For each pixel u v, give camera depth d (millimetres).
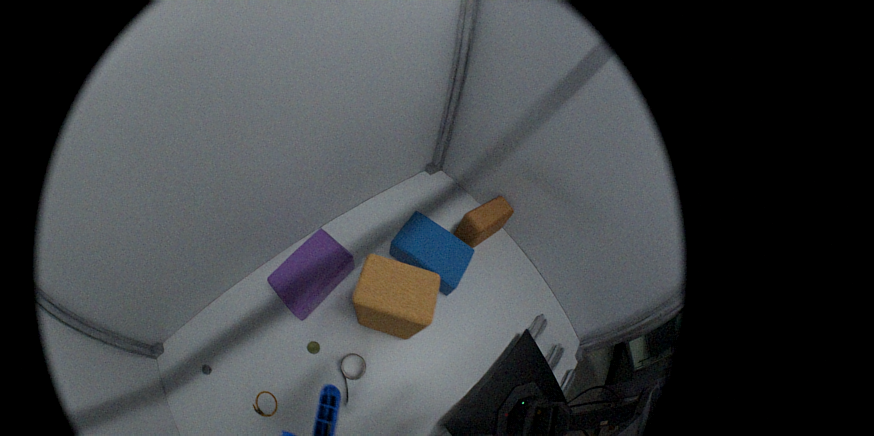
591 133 182
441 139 674
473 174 673
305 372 503
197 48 116
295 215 584
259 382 488
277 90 281
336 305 581
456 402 445
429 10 216
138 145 158
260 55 202
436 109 547
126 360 319
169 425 355
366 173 629
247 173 385
